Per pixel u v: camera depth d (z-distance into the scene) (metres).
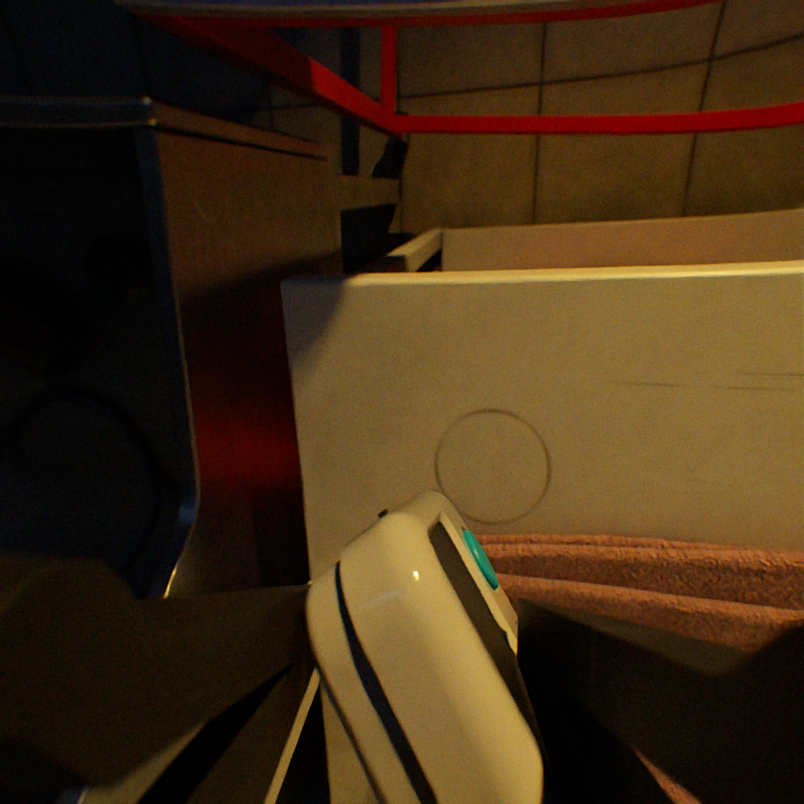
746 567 0.329
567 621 0.076
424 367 0.349
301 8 0.293
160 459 0.822
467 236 1.043
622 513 0.354
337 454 0.385
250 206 0.436
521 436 0.351
